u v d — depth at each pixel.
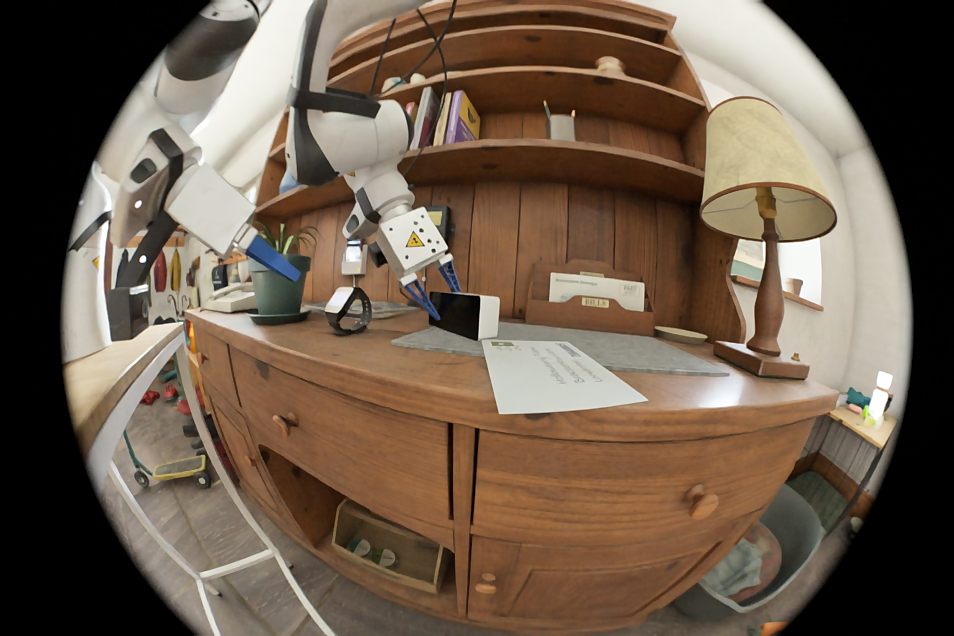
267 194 0.614
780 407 0.099
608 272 0.527
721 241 0.356
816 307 0.325
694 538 0.159
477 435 0.205
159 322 0.996
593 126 0.484
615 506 0.174
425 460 0.207
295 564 0.352
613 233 0.530
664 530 0.165
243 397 0.302
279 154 0.558
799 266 0.450
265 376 0.259
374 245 0.424
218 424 0.444
